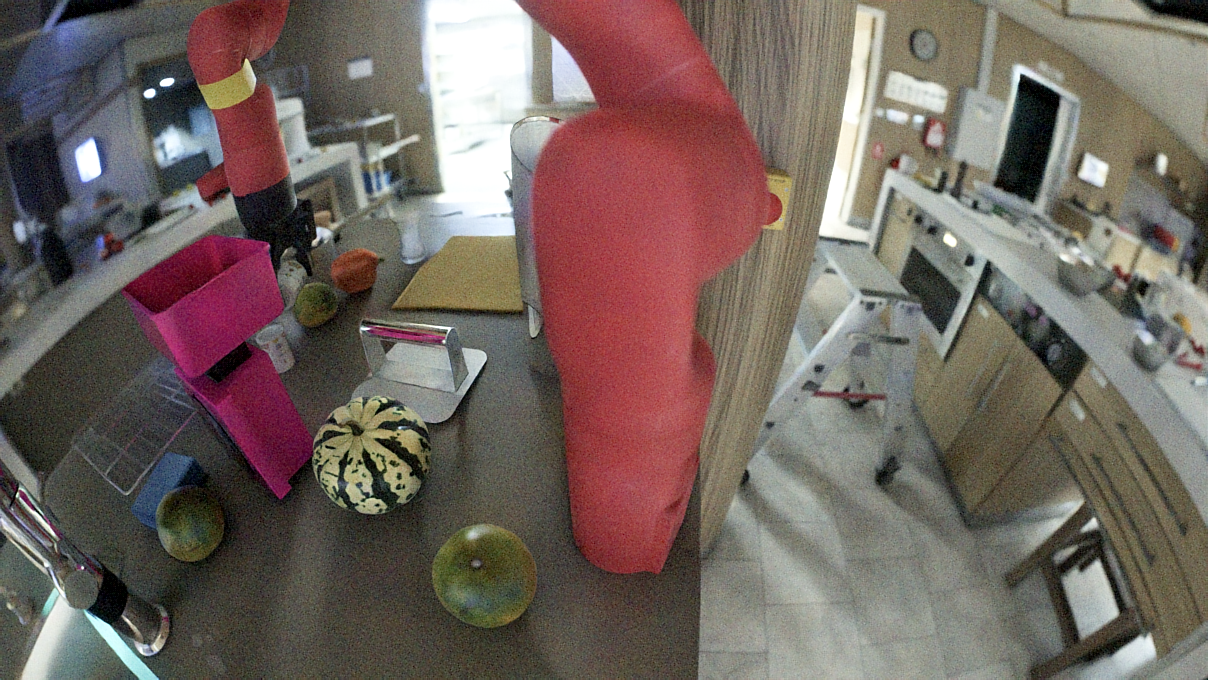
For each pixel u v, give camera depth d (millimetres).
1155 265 2478
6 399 463
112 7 719
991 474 1063
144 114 2328
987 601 933
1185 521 287
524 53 3334
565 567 329
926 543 1169
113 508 275
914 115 3085
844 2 398
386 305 663
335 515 347
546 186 172
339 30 3219
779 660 926
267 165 340
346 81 3555
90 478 292
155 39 2090
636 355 188
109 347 989
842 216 3895
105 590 146
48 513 116
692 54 179
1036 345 925
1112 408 596
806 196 552
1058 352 815
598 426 228
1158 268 2475
